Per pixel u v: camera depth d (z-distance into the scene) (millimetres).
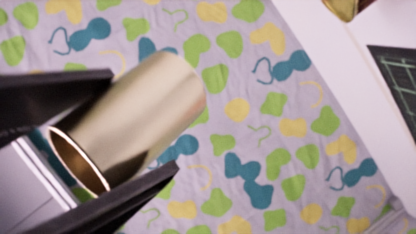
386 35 485
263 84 834
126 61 798
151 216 856
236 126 843
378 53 532
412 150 644
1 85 99
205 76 819
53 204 1275
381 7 452
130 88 137
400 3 410
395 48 479
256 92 835
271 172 867
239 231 882
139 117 133
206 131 838
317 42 732
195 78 150
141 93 137
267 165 864
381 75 568
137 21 787
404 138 645
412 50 445
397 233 863
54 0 763
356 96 732
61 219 88
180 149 839
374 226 906
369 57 574
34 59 778
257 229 886
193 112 152
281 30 819
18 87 106
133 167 132
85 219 94
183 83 147
